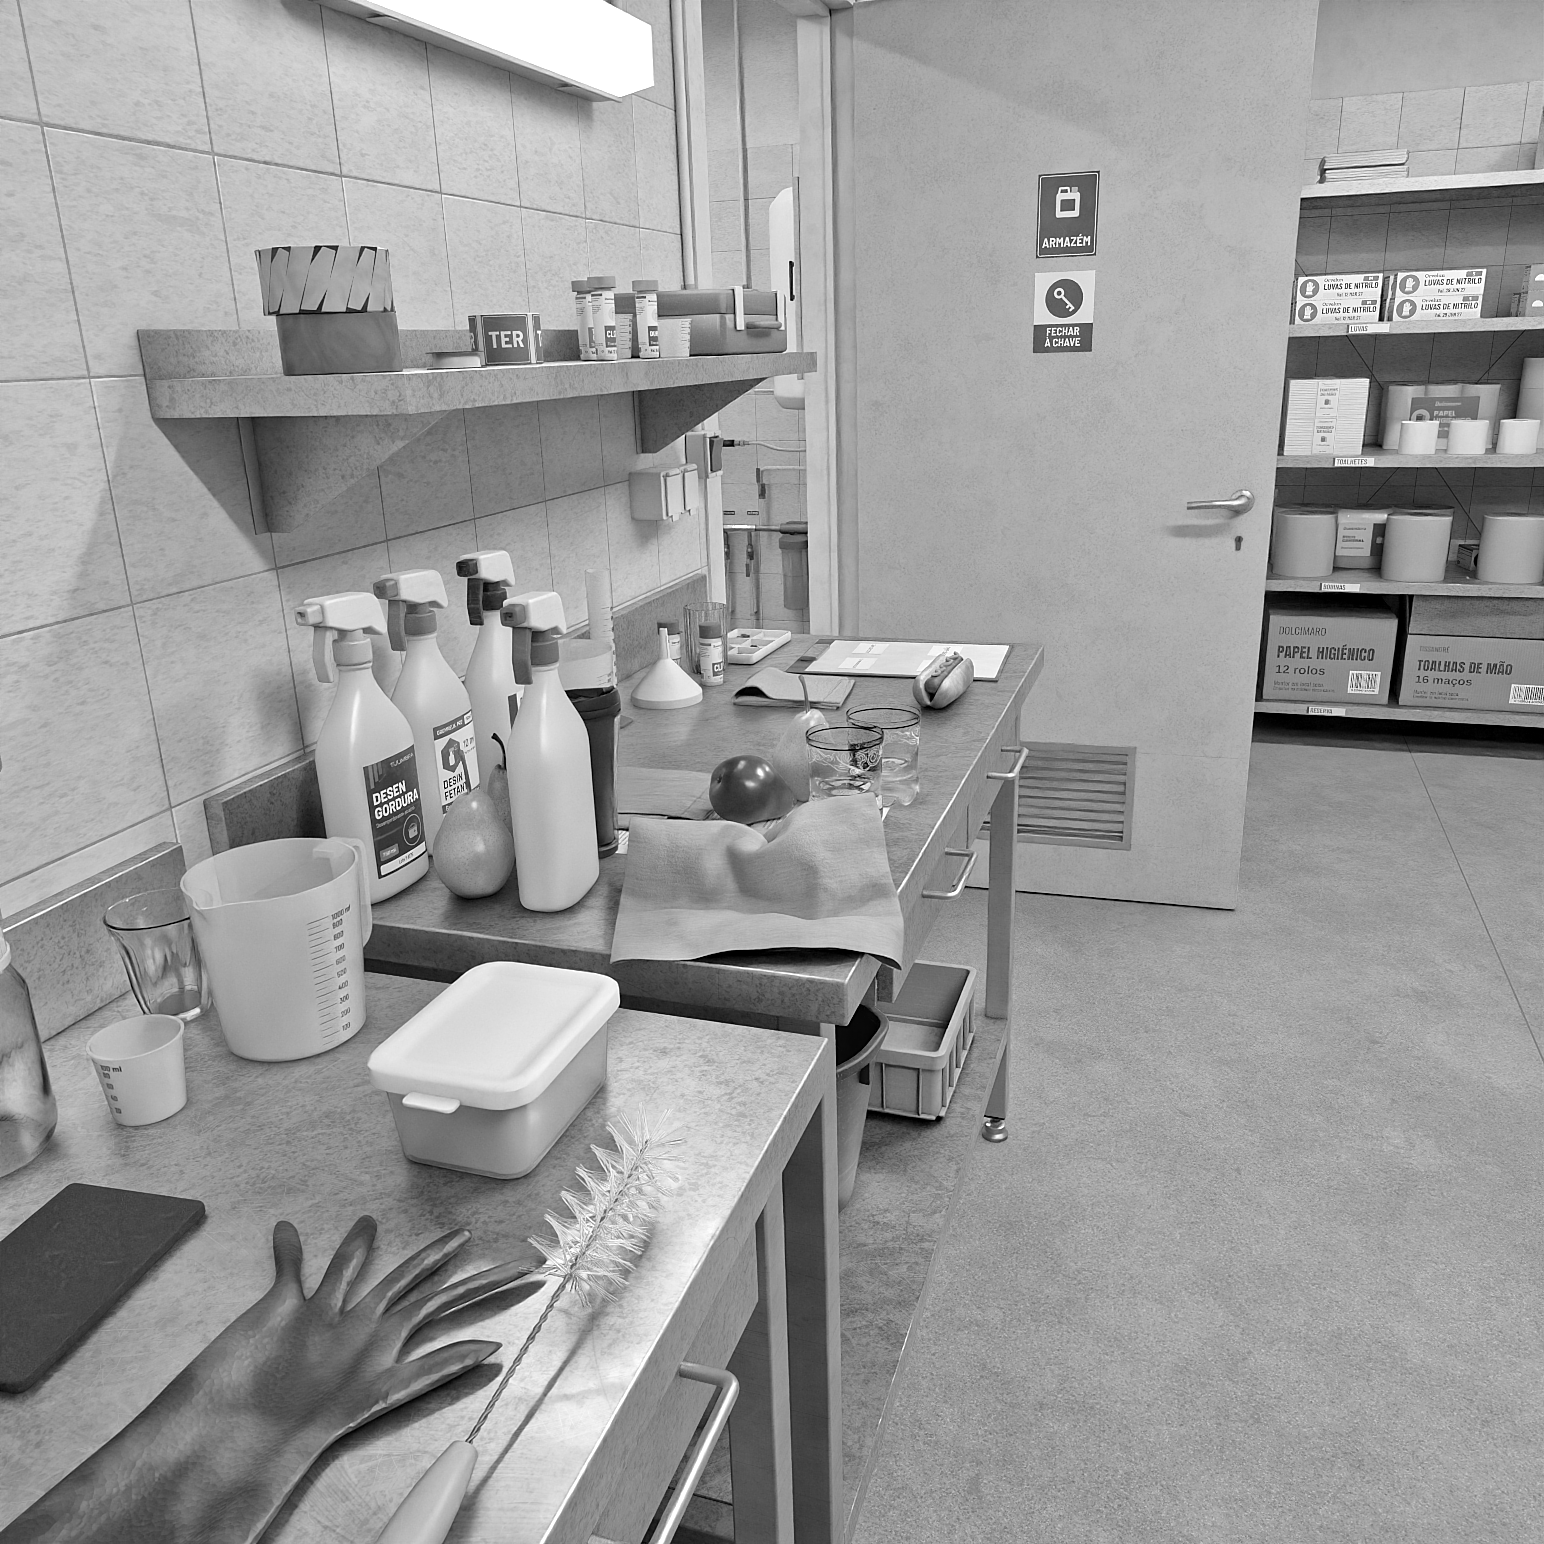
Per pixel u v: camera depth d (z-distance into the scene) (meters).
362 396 0.997
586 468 1.813
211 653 1.153
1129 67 2.684
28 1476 0.601
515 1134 0.852
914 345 2.982
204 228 1.109
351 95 1.278
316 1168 0.823
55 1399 0.645
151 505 1.075
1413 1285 1.929
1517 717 4.146
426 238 1.414
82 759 1.028
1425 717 4.235
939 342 2.964
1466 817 3.744
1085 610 3.058
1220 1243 2.031
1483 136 4.125
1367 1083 2.447
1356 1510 1.566
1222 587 2.952
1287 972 2.878
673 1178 0.772
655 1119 0.863
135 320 1.046
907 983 2.196
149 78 1.042
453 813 1.141
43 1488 0.594
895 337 2.988
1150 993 2.807
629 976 1.062
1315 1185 2.161
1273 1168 2.208
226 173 1.128
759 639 2.108
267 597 1.216
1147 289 2.805
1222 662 3.004
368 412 1.000
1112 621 3.048
